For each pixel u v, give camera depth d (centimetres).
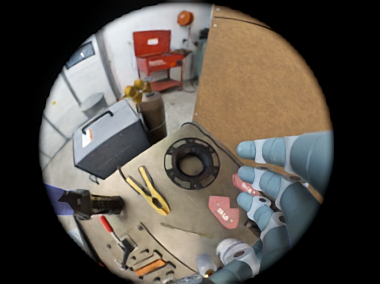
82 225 16.4
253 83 20.5
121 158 53.6
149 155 35.4
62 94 62.6
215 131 46.2
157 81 192.8
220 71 25.7
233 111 32.2
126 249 14.6
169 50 149.7
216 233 23.4
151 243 19.6
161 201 25.8
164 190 29.8
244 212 27.2
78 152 31.5
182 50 152.2
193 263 17.2
